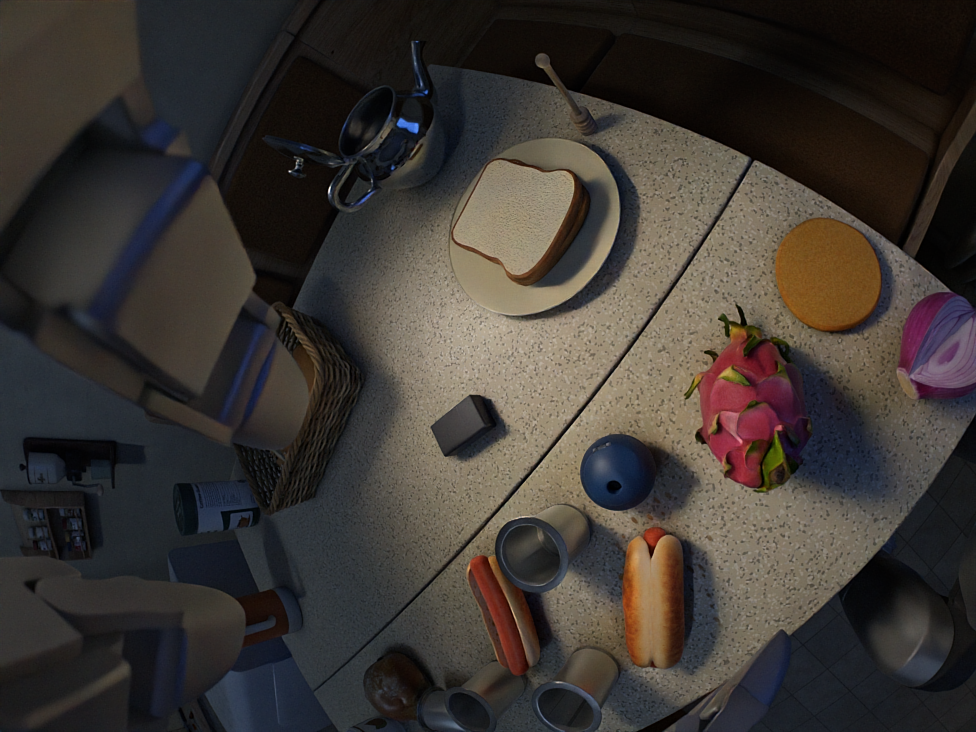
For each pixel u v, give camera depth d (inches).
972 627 3.73
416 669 15.17
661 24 23.81
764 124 18.16
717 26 20.02
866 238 7.36
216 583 30.87
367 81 33.43
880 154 13.53
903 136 13.17
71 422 32.78
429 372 17.00
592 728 8.23
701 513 10.07
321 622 20.72
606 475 10.27
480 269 15.48
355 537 19.07
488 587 12.45
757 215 9.80
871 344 7.53
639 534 11.10
